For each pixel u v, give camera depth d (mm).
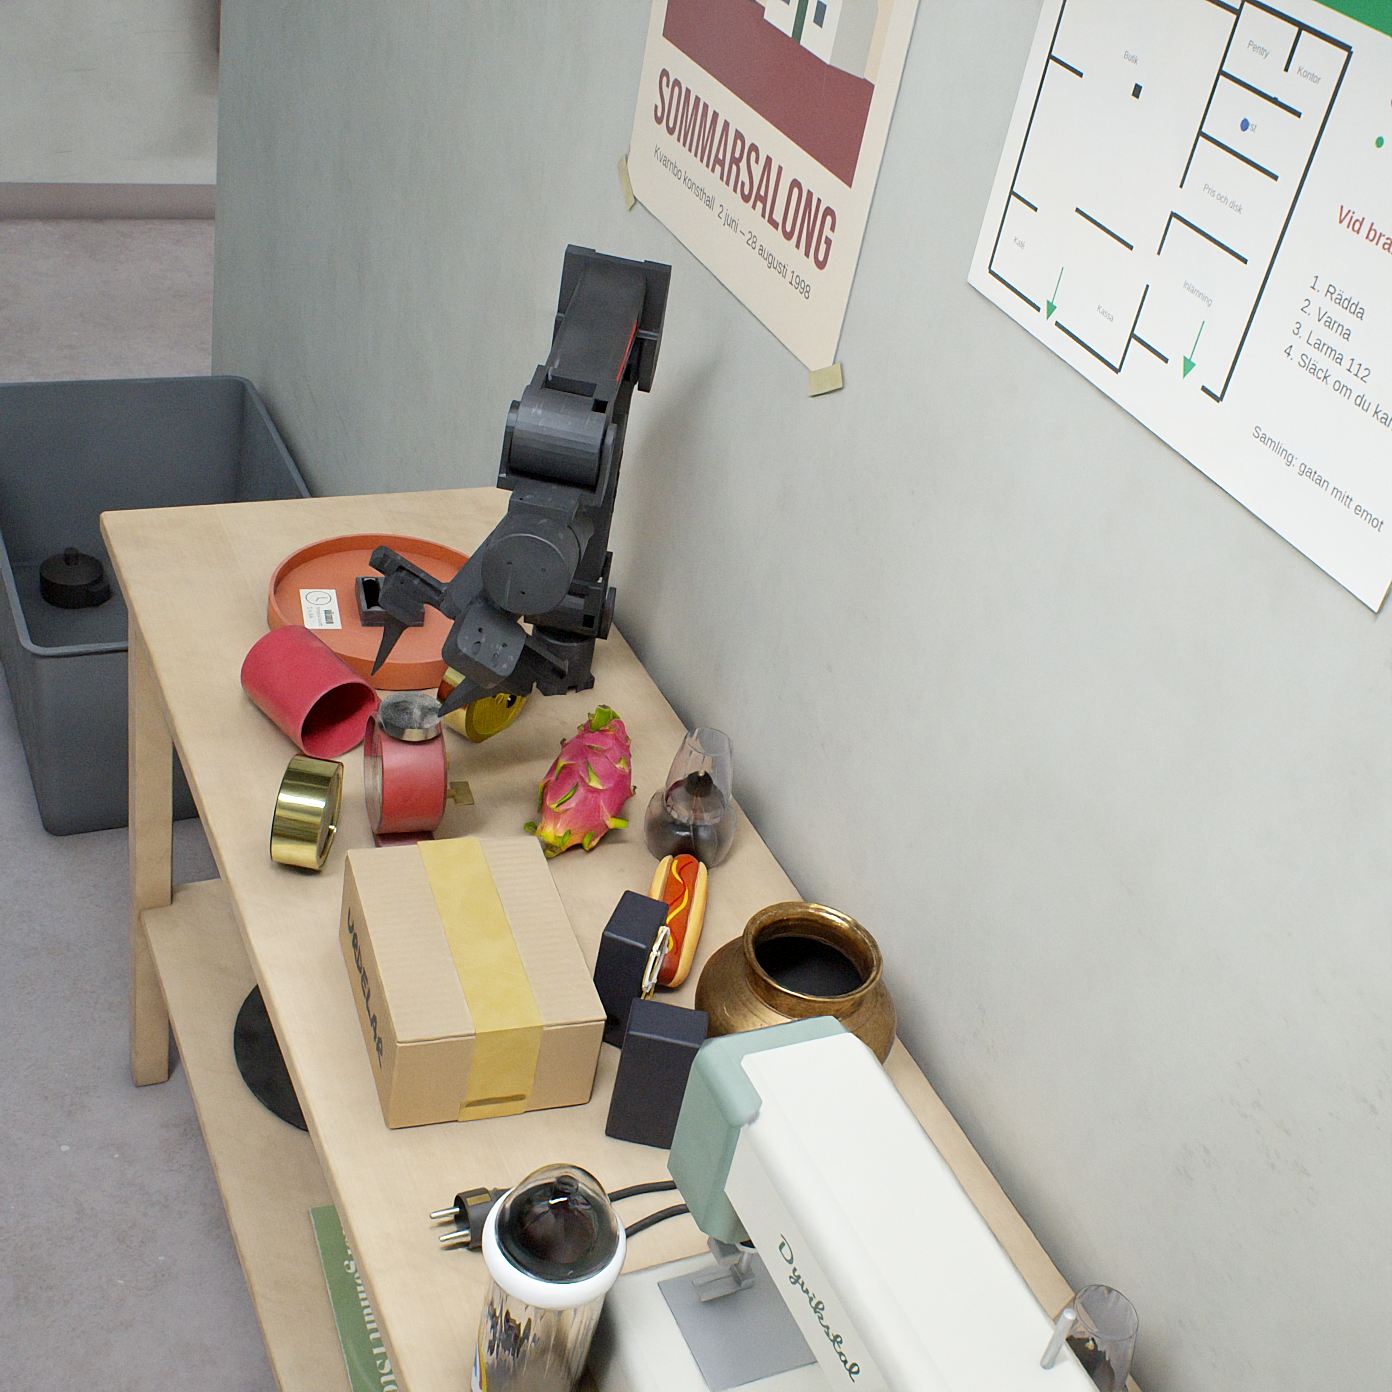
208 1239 2113
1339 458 972
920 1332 862
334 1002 1360
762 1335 1094
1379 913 985
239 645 1709
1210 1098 1126
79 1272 2049
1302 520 1001
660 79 1648
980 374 1260
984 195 1234
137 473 3157
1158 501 1109
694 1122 1012
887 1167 943
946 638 1333
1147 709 1139
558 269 1914
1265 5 984
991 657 1285
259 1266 1745
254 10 2926
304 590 1772
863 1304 883
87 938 2469
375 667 1378
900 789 1413
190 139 4398
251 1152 1853
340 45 2526
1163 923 1148
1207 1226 1141
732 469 1608
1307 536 999
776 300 1501
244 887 1444
